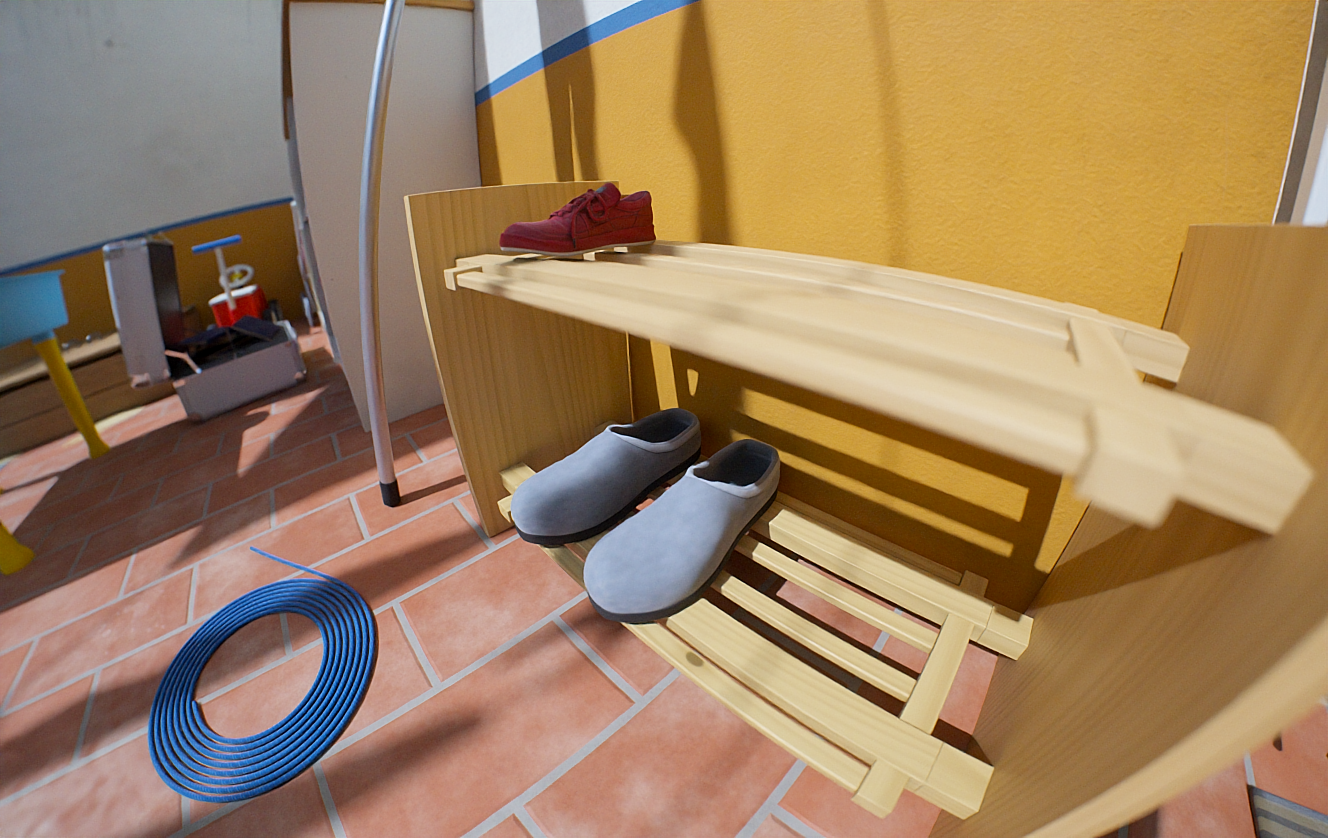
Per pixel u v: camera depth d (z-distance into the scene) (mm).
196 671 267
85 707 185
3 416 516
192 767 188
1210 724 59
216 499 534
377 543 497
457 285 340
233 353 892
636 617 316
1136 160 187
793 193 382
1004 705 246
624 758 290
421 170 696
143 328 618
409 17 554
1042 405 112
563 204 467
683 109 425
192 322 1303
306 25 438
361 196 425
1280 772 142
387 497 556
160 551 403
